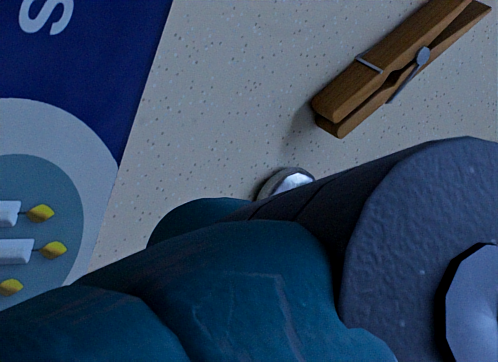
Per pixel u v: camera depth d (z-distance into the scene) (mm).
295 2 291
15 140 218
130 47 228
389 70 314
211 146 295
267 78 298
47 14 210
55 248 239
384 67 313
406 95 345
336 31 308
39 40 211
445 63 352
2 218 225
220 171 302
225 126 295
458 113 371
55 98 221
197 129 288
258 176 314
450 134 373
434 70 350
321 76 313
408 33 320
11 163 220
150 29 229
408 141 358
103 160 237
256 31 286
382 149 350
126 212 284
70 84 222
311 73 309
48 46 213
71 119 226
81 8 215
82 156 233
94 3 216
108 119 233
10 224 227
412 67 321
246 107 297
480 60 365
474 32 356
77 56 220
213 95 286
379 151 349
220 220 57
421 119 357
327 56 310
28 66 212
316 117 316
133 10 224
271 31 290
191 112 284
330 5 301
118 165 241
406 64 319
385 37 322
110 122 234
